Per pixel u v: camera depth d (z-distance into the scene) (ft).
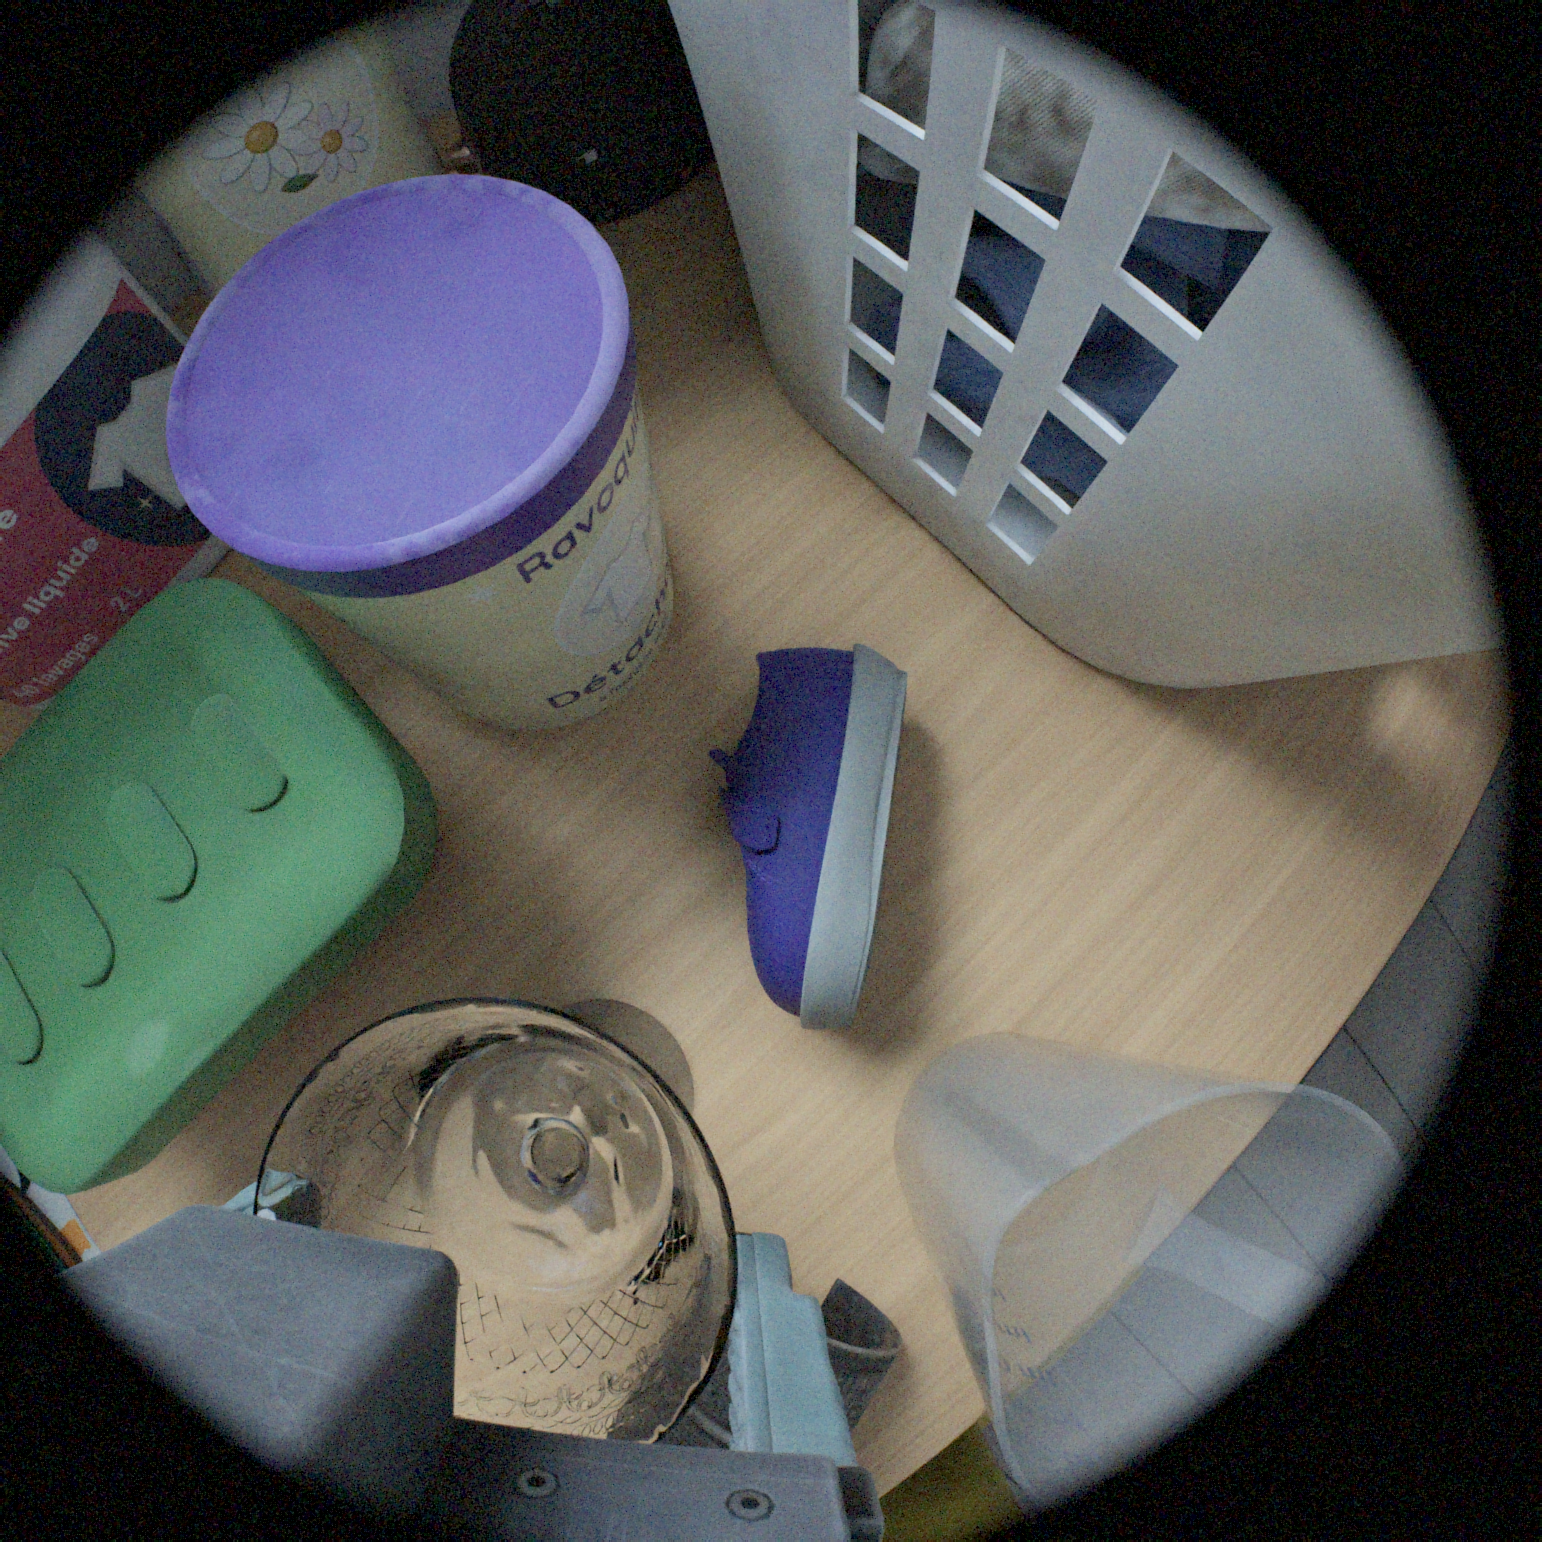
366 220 0.511
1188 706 0.843
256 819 0.600
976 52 0.330
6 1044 0.562
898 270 0.551
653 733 0.870
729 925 0.820
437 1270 0.205
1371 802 0.807
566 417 0.461
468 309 0.484
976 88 0.354
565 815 0.855
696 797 0.851
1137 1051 0.768
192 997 0.559
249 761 0.602
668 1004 0.806
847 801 0.666
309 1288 0.181
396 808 0.586
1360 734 0.824
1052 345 0.483
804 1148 0.768
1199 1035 0.767
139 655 0.624
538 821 0.855
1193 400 0.417
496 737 0.879
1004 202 0.413
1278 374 0.350
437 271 0.494
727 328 0.983
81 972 0.573
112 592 0.826
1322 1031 0.757
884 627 0.882
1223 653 0.639
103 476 0.720
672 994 0.808
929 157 0.429
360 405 0.472
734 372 0.967
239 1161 0.790
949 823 0.831
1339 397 0.325
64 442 0.656
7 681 0.793
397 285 0.493
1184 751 0.833
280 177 0.694
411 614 0.529
